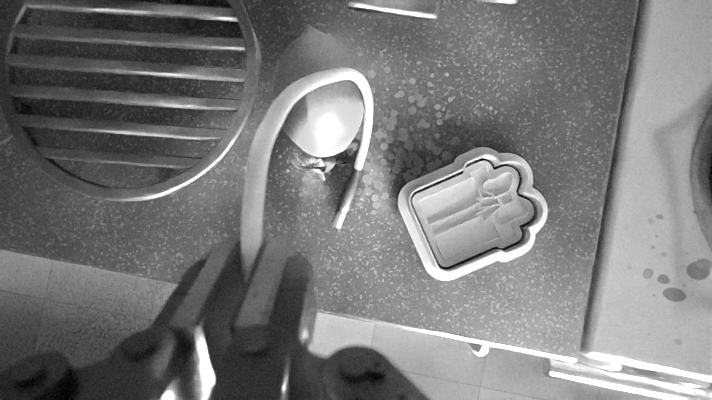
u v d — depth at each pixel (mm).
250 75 299
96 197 301
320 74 178
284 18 318
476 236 303
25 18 311
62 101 322
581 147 307
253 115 316
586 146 307
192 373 90
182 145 318
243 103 299
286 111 138
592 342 315
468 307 306
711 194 309
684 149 316
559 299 304
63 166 320
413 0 290
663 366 312
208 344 95
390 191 311
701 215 311
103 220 318
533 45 311
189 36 302
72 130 321
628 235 315
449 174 296
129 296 1237
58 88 304
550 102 309
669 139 317
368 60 315
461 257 303
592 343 315
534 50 310
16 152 322
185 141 318
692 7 319
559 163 307
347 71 210
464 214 304
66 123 303
